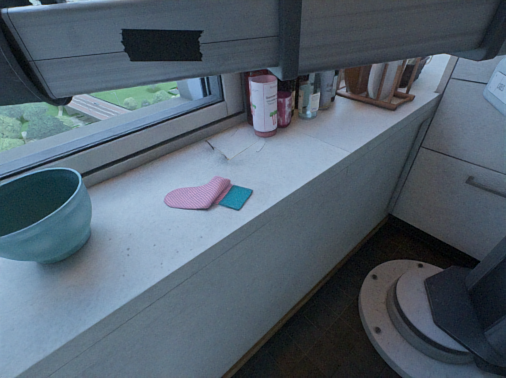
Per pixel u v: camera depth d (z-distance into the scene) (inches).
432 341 29.92
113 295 14.00
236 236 17.50
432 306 32.07
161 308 15.84
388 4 8.03
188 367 24.24
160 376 21.50
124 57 7.55
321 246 33.10
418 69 34.64
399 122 27.85
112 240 17.17
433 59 44.84
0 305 14.04
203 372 27.28
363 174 30.50
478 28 9.26
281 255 26.01
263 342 35.03
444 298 32.72
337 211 30.72
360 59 8.96
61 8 6.58
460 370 30.22
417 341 31.39
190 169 23.23
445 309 31.67
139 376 19.35
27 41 6.80
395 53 9.12
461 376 29.77
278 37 8.18
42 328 12.87
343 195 29.46
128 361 17.52
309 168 21.96
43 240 13.63
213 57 8.10
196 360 24.67
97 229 18.09
